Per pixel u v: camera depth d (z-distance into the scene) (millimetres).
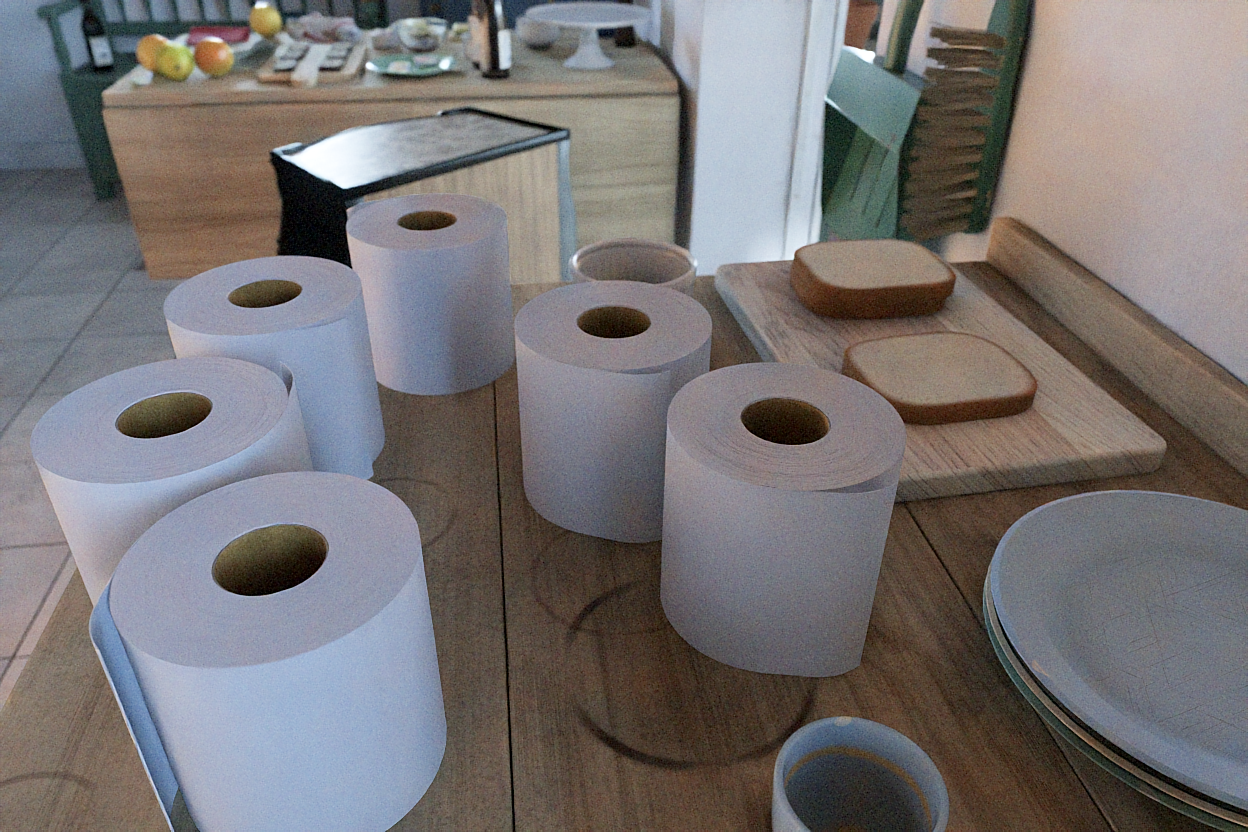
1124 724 349
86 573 389
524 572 460
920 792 304
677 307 485
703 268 2140
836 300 646
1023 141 763
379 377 610
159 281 2852
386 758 325
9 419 2188
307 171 1432
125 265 2952
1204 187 572
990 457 517
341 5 3621
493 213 601
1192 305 589
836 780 323
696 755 370
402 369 594
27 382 2333
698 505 377
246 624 291
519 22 2199
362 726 309
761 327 648
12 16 3485
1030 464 513
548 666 409
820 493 351
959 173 798
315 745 301
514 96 1935
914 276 661
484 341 597
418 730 338
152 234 1955
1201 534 449
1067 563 435
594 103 1940
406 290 562
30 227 3218
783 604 383
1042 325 696
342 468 509
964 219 832
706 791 357
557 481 474
